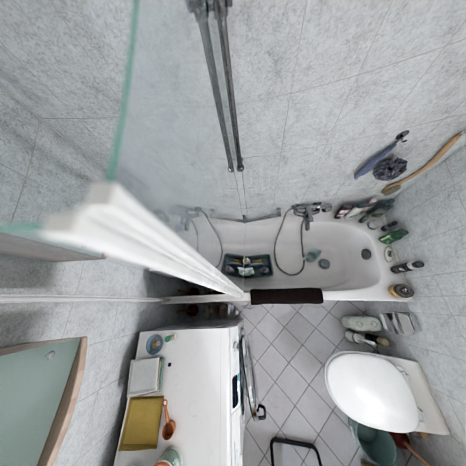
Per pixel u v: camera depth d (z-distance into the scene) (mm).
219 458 973
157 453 1012
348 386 1314
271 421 1679
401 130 901
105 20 574
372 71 688
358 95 746
